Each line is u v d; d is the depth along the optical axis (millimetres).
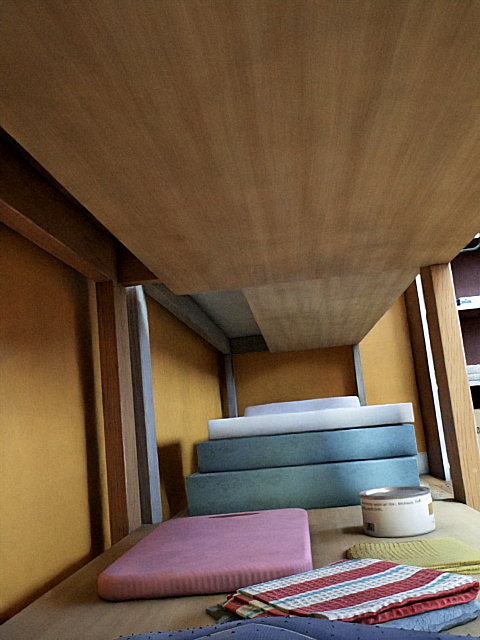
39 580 908
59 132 510
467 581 512
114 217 725
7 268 918
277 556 696
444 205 802
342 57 442
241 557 709
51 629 602
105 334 1187
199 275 1051
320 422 1521
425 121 556
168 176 622
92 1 359
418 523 862
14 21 370
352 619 453
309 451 1488
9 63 410
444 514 1000
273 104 499
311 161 619
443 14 404
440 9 398
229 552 743
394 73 470
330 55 438
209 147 565
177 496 1934
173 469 1920
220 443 1511
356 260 1054
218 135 543
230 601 577
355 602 505
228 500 1470
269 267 1043
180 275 1037
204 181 644
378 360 3391
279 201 726
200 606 629
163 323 2019
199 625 570
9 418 871
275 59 436
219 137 547
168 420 1928
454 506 1064
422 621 486
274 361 3446
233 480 1475
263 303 1834
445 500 1137
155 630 569
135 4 365
